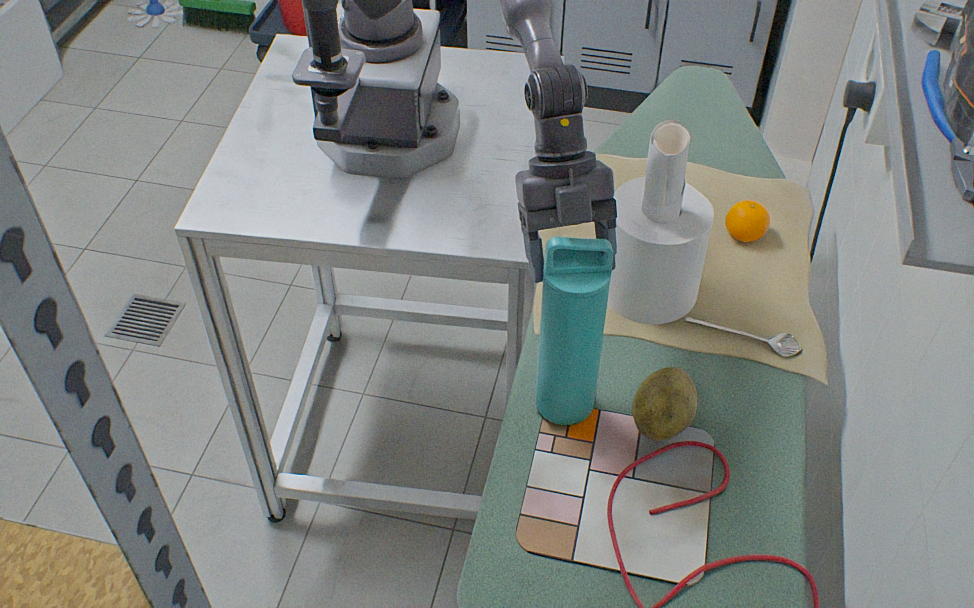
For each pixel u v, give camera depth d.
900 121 0.692
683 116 1.578
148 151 2.925
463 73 1.735
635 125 1.560
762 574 1.013
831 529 1.208
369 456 2.162
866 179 1.342
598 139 2.978
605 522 1.052
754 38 2.764
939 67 0.766
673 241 1.161
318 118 1.345
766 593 0.999
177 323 2.438
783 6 2.903
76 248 2.627
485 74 1.733
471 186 1.515
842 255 1.420
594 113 3.073
